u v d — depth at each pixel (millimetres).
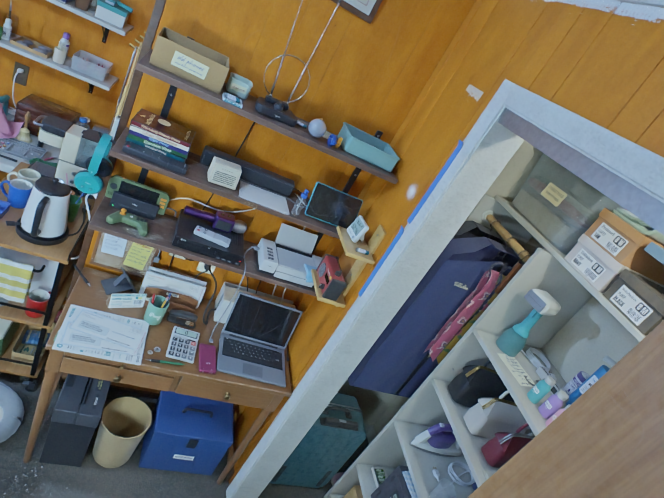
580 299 1764
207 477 2082
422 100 1619
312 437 2018
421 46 1558
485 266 1796
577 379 1623
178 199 1712
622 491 667
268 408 1817
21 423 1869
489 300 1816
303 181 1766
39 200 1592
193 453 1977
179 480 2007
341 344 1581
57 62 2219
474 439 1669
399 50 1552
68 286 2029
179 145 1424
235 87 1393
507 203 1915
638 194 789
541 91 1082
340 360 1627
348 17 1464
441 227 1373
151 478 1953
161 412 1928
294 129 1428
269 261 1665
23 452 1785
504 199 1961
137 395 2247
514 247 1777
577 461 742
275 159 1694
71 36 2321
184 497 1957
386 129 1707
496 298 1690
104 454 1845
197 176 1456
